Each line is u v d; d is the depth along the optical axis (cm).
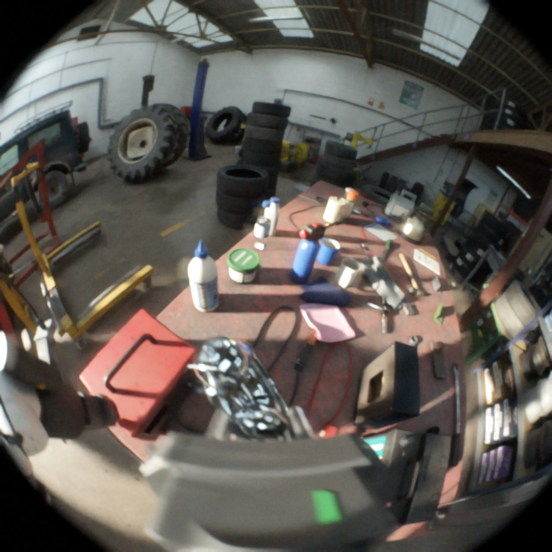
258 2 186.9
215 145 611.9
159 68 412.8
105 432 68.8
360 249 112.1
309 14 225.7
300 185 413.9
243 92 587.0
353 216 143.8
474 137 243.2
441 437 28.3
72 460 36.1
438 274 115.3
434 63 243.2
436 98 359.0
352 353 63.9
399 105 430.7
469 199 478.7
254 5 199.3
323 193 165.2
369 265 100.9
